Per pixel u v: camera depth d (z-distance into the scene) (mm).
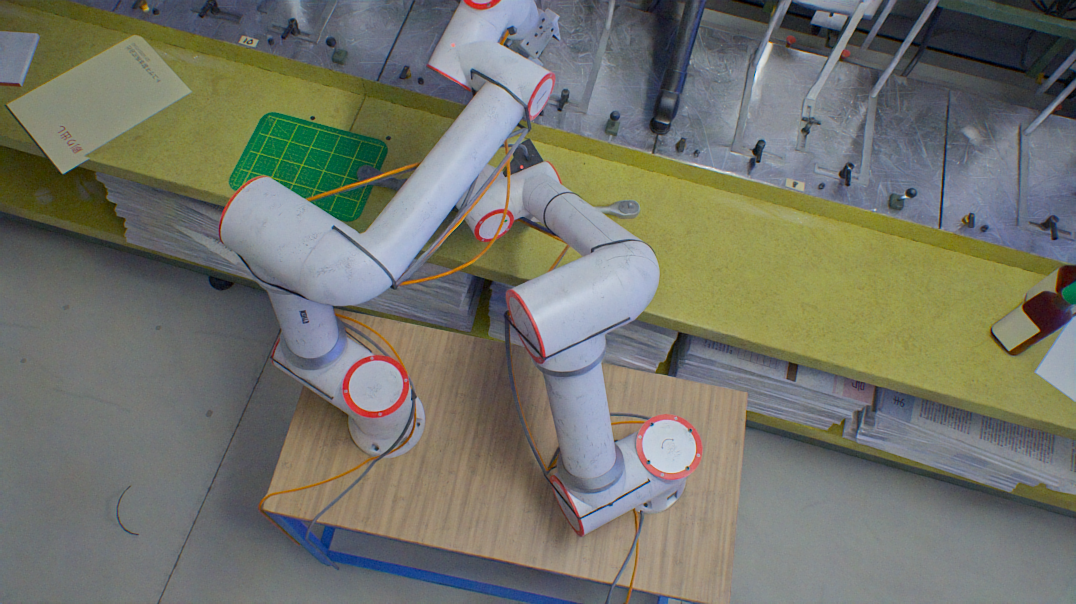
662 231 1847
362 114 1932
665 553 1605
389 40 1954
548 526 1613
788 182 1851
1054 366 1763
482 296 2271
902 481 2442
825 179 1862
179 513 2277
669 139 1882
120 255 2597
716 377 2055
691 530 1626
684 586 1581
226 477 2326
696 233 1851
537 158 1644
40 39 1967
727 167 1859
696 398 1744
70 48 1961
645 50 1990
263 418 2404
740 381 2013
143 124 1883
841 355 1745
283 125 1902
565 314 1171
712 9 2228
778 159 1877
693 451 1476
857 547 2352
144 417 2384
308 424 1669
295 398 2435
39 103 1889
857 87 1981
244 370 2462
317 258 1127
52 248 2592
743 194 1898
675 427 1493
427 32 1972
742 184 1867
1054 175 1906
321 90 1954
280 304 1302
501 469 1654
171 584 2199
